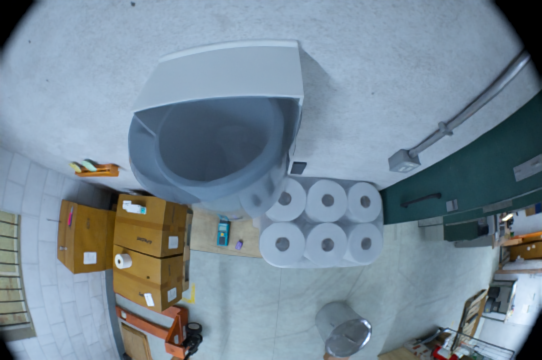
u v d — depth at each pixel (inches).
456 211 13.52
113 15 3.05
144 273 40.67
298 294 56.37
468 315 34.13
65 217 30.73
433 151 14.21
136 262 41.49
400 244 57.95
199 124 11.45
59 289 24.64
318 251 25.69
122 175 34.24
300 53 7.68
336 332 37.41
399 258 56.48
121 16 3.41
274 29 6.23
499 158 5.64
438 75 5.42
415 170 20.49
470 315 33.08
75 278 34.96
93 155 21.45
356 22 4.80
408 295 51.39
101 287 48.90
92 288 43.09
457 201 13.44
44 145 13.48
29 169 17.20
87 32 3.00
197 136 12.17
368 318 51.10
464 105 6.08
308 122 14.54
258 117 11.13
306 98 11.55
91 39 3.68
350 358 46.08
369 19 4.33
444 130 9.03
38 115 6.54
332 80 9.36
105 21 3.12
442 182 16.62
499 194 5.97
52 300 19.02
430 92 7.12
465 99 5.52
